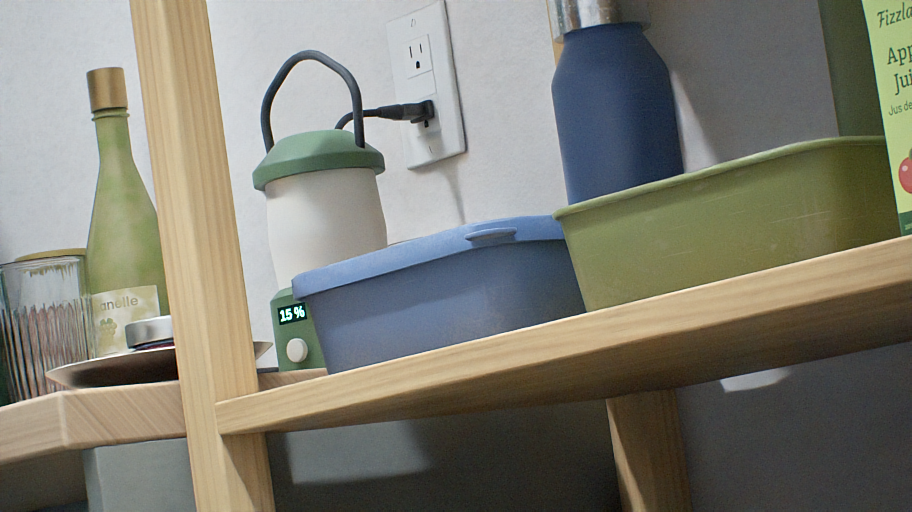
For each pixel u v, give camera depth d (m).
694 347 1.407
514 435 1.803
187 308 1.614
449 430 1.770
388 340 1.556
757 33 1.769
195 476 1.616
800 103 1.742
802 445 1.755
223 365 1.606
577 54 1.722
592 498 1.834
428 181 2.048
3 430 1.653
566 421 1.832
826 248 1.296
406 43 2.050
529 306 1.484
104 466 1.609
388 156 2.085
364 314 1.570
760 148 1.772
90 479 1.614
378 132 2.094
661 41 1.840
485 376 1.401
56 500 2.323
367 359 1.574
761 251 1.321
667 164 1.711
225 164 1.632
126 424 1.623
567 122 1.721
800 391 1.754
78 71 2.439
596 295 1.408
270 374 1.694
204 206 1.617
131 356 1.646
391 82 2.078
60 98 2.466
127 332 2.114
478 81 1.996
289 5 2.178
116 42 2.386
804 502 1.756
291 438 1.694
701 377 1.723
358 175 1.852
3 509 2.352
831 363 1.731
